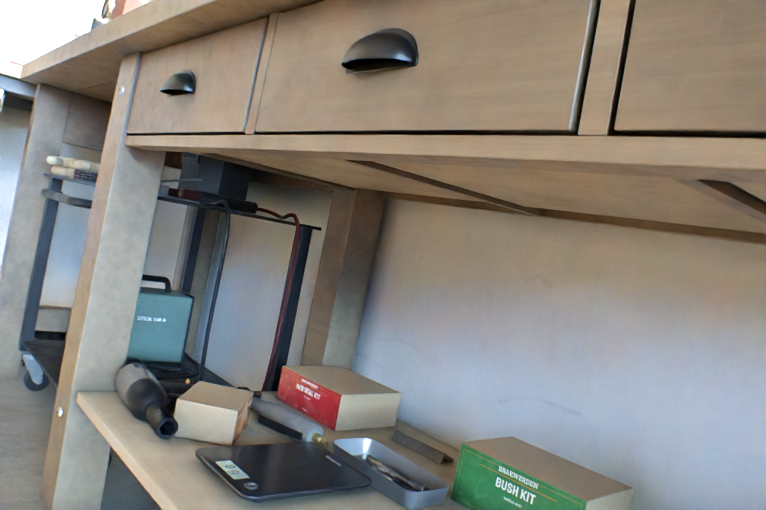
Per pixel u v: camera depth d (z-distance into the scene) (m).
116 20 1.092
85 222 2.593
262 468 0.904
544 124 0.442
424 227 1.448
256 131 0.757
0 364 1.784
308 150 0.668
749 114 0.338
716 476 0.904
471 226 1.343
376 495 0.933
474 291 1.308
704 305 0.958
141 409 1.025
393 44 0.557
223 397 1.065
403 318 1.453
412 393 1.394
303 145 0.676
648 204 0.747
